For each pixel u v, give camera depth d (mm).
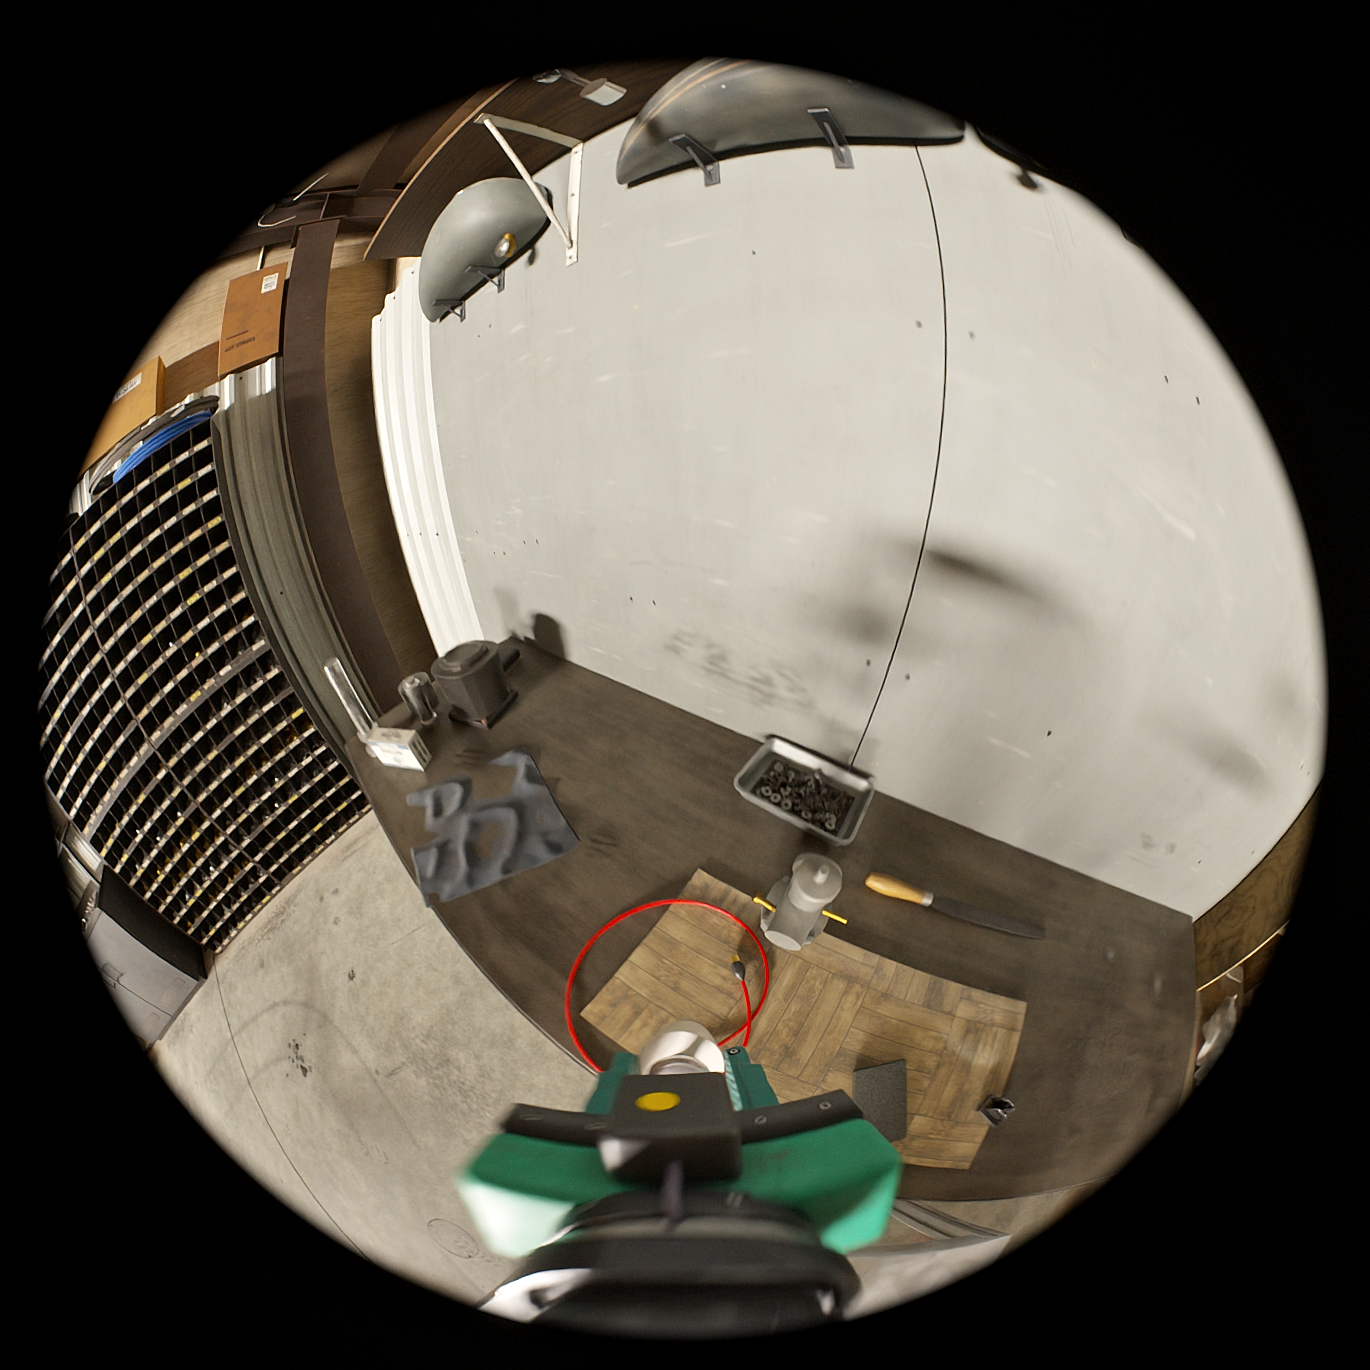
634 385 420
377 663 1508
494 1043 781
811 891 313
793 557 459
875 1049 258
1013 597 306
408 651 1914
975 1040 223
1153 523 131
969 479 273
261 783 973
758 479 422
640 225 219
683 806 572
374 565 1528
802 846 505
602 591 709
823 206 124
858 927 396
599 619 761
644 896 452
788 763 616
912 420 273
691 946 392
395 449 989
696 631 629
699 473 461
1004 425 211
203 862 571
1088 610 243
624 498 554
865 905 420
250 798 878
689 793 592
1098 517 187
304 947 821
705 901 441
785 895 364
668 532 548
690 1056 117
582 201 191
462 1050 728
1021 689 347
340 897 1089
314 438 764
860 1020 292
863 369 266
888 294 186
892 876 448
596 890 457
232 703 734
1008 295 102
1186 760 168
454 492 833
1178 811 185
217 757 732
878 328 223
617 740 691
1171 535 116
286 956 738
